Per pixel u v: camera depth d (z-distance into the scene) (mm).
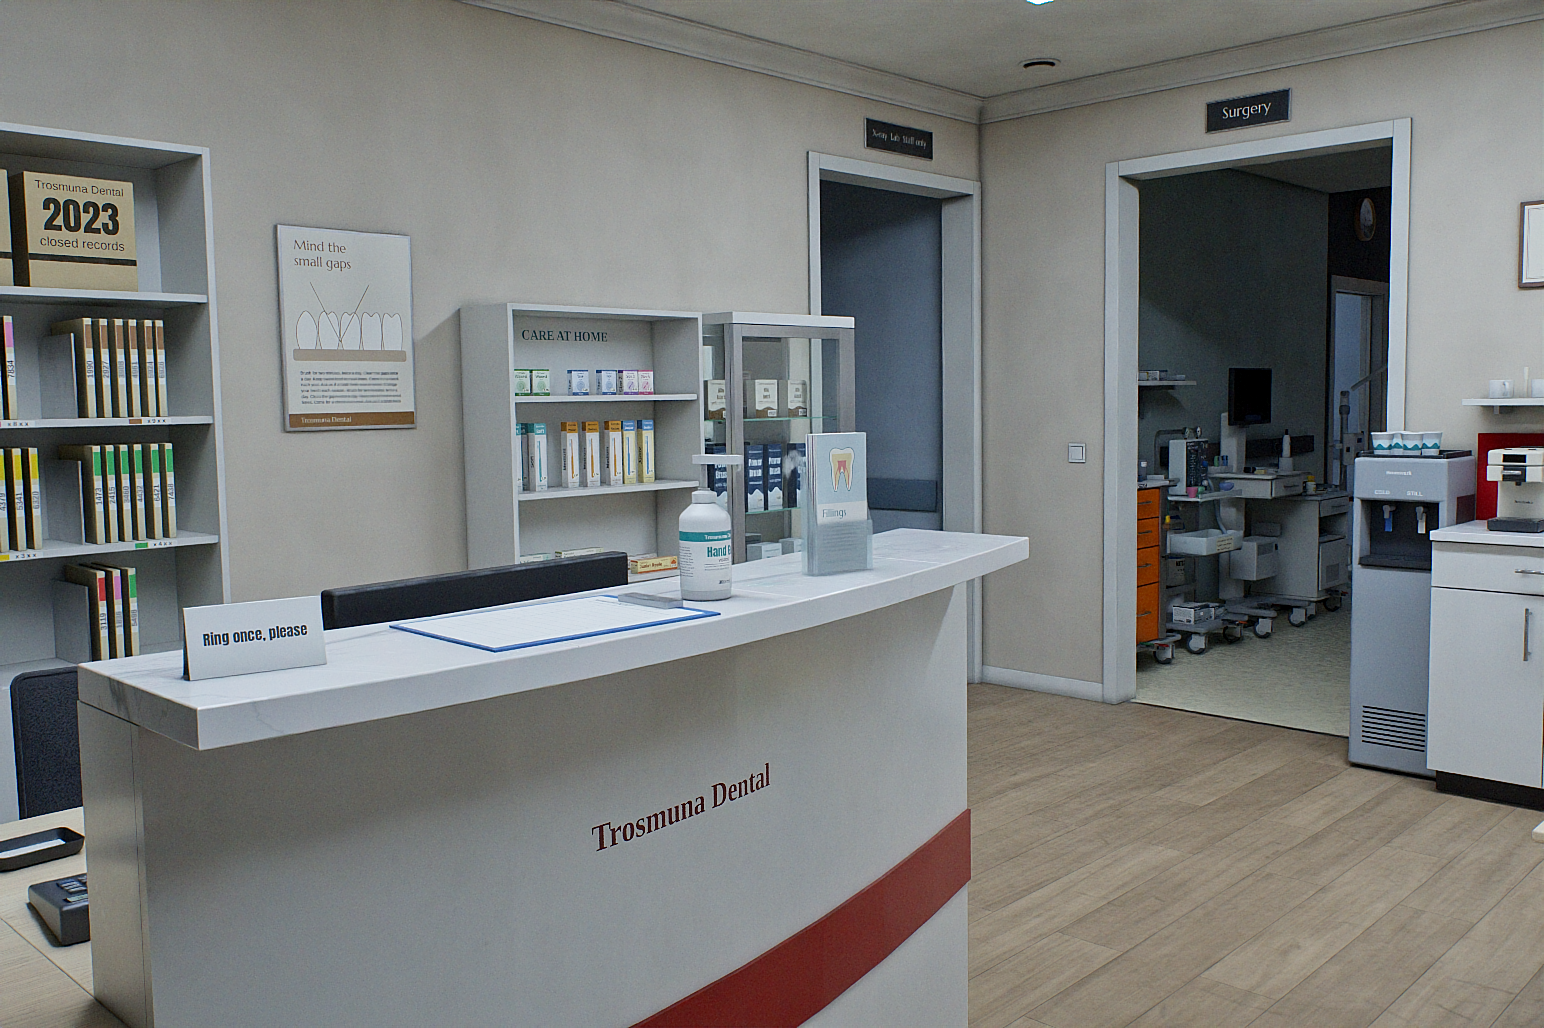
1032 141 5870
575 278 4443
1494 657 4252
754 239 5045
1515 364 4583
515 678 1366
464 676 1324
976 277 6070
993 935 3320
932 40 4956
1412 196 4780
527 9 4243
